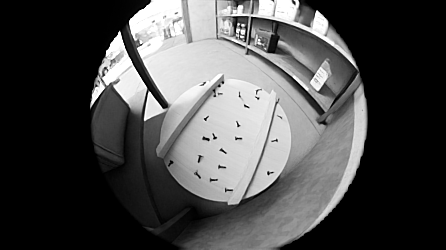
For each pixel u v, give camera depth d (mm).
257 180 216
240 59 858
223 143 273
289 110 516
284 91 610
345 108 308
